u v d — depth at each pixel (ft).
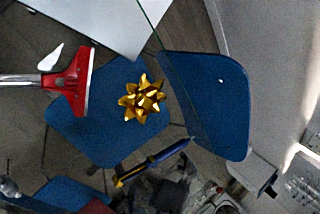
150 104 0.847
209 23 3.826
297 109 3.339
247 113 1.163
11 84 0.482
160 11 1.107
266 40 2.899
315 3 1.602
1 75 0.455
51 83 0.604
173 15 3.260
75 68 0.637
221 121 1.471
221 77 1.052
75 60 0.622
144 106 0.829
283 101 3.624
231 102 1.196
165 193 0.360
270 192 6.243
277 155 5.547
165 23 3.261
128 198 0.703
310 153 3.750
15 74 0.495
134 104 0.854
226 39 3.907
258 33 2.947
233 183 11.292
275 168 6.221
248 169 6.829
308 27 1.952
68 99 0.675
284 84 3.255
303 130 3.543
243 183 7.437
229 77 1.002
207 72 1.100
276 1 2.118
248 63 3.860
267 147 5.871
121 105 0.833
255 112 5.094
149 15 1.082
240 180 7.539
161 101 0.948
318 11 1.642
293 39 2.348
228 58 0.884
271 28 2.597
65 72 0.617
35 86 0.550
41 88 0.575
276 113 4.164
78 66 0.639
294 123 3.719
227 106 1.266
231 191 10.338
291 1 1.900
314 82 2.493
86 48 0.619
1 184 0.584
